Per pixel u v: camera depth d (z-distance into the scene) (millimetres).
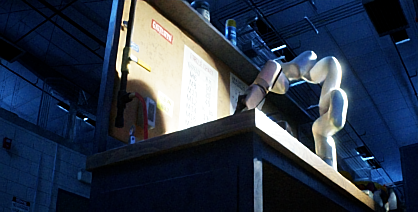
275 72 1913
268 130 1239
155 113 1854
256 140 1210
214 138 1261
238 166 1195
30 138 7107
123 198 1422
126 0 1917
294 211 2040
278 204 1922
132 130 1788
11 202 6522
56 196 7315
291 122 3175
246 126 1198
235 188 1173
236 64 2546
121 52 1826
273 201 1876
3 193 6432
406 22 8502
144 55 1950
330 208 1992
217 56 2476
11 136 6786
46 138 7398
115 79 1764
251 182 1153
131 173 1441
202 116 2235
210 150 1272
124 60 1762
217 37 2315
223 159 1233
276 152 1322
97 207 1487
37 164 7120
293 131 3173
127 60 1766
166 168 1353
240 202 1153
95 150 1601
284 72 2078
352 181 7684
